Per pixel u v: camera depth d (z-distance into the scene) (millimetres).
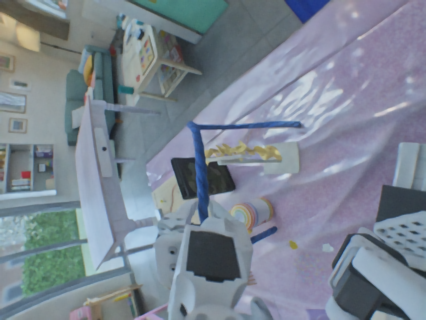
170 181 596
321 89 298
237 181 431
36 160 2615
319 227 303
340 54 271
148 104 2359
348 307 125
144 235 2489
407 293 97
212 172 412
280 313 346
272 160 327
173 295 83
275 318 353
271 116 370
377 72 237
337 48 273
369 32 241
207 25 1549
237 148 241
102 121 1567
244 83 414
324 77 293
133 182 2692
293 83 334
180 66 1478
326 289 287
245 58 1313
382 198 203
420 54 209
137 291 2793
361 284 120
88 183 1528
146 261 2492
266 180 380
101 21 3040
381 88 235
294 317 324
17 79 2827
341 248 175
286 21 1069
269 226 373
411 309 95
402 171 193
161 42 1848
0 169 2294
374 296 114
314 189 312
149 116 2333
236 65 1373
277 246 359
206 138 502
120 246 3065
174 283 95
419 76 209
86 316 2181
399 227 180
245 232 141
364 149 254
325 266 291
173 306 82
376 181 243
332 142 289
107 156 1379
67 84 3172
